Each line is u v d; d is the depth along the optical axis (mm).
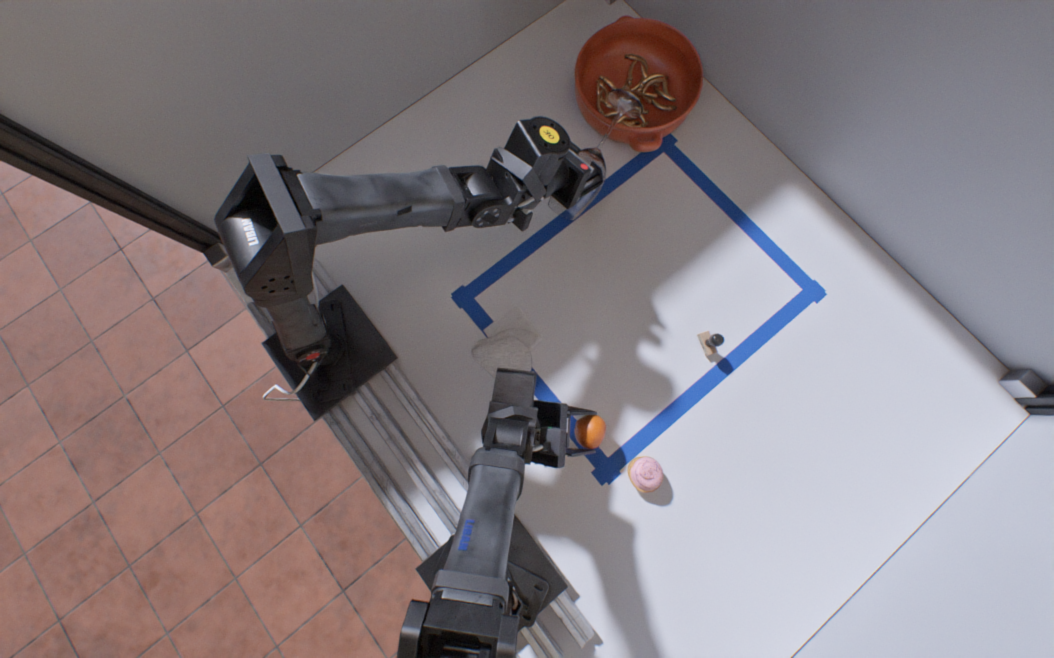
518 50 932
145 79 562
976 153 615
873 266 826
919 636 586
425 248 839
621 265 830
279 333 580
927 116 634
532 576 676
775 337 799
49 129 538
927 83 608
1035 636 499
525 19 926
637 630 701
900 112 659
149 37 530
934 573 645
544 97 908
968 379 781
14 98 494
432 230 847
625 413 772
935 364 787
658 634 699
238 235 393
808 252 833
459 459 728
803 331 801
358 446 734
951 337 797
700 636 698
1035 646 491
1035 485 651
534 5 911
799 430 764
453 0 771
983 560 612
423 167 876
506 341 782
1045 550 567
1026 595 539
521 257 834
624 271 827
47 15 459
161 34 536
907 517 733
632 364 790
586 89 877
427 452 760
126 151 616
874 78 658
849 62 672
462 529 378
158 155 649
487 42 906
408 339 802
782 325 803
